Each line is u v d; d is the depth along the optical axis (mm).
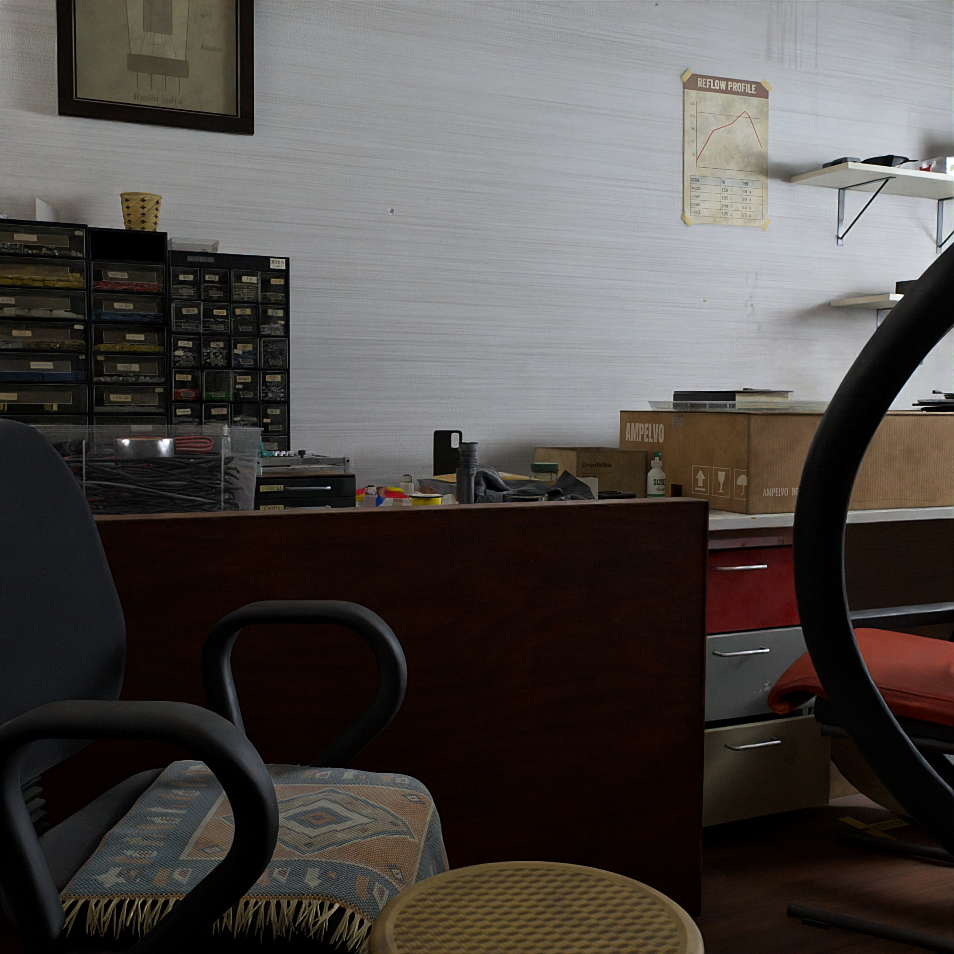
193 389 2539
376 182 2794
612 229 3087
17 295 2462
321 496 2143
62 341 2349
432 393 2895
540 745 1962
